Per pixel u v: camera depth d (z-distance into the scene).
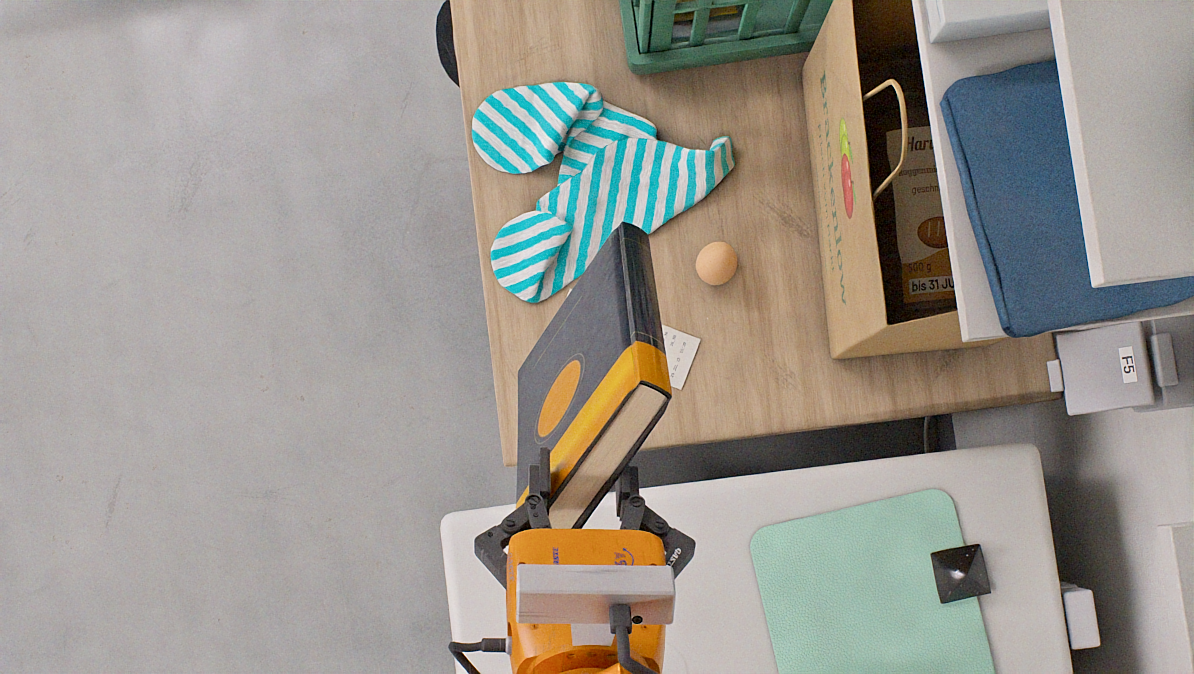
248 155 2.377
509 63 1.611
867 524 1.455
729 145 1.584
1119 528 1.537
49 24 2.400
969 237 1.104
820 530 1.455
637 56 1.560
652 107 1.605
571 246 1.583
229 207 2.369
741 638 1.448
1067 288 1.088
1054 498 1.748
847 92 1.333
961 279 1.101
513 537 0.942
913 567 1.451
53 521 2.321
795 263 1.588
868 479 1.463
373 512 2.320
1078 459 1.642
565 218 1.583
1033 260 1.090
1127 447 1.484
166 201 2.370
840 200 1.425
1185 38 0.811
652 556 0.934
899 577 1.450
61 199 2.372
